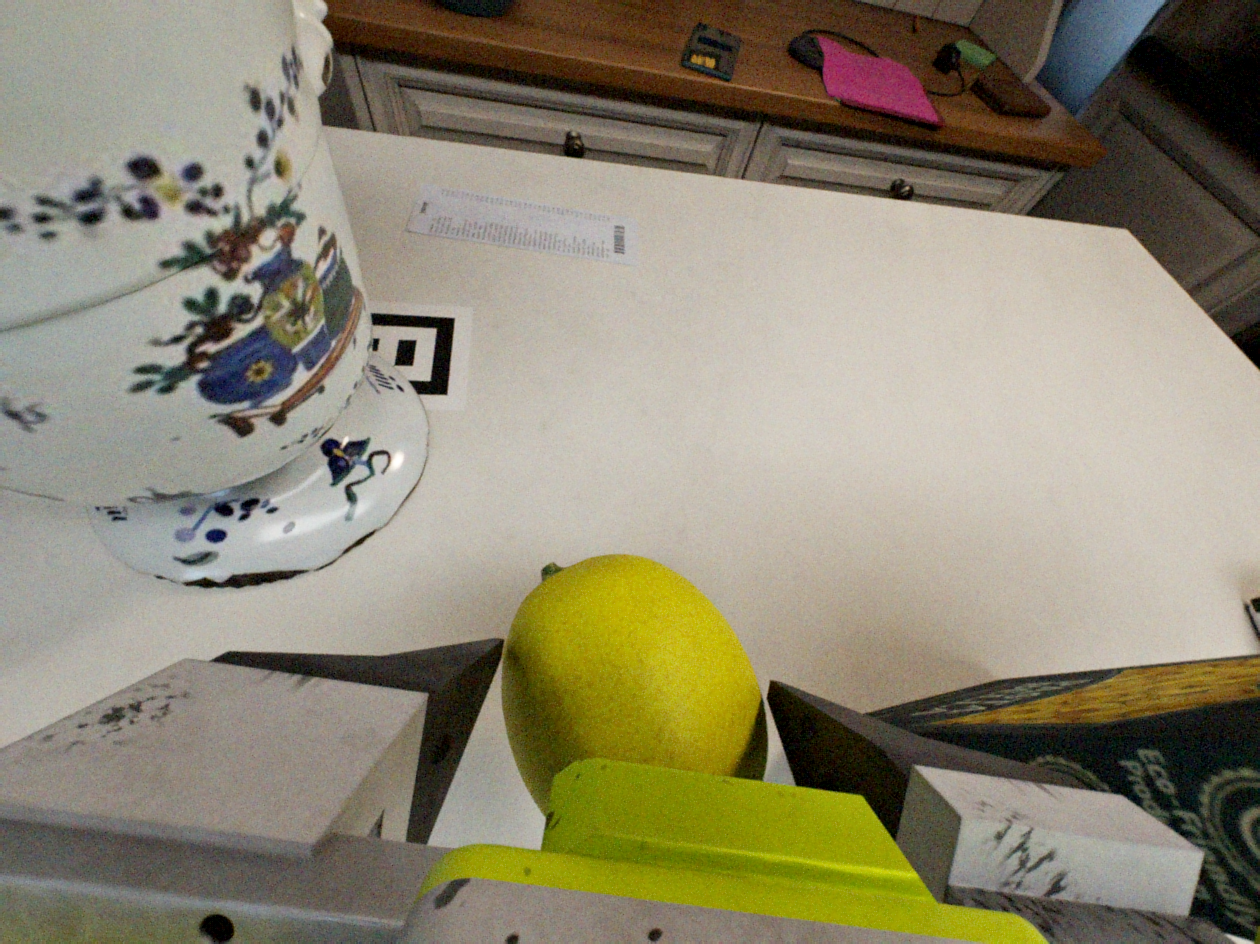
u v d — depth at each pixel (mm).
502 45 585
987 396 386
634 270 382
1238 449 413
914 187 832
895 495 319
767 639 255
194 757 53
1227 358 483
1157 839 68
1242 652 308
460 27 581
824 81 699
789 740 119
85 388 109
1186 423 417
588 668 114
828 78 704
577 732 111
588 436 297
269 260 123
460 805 197
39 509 222
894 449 339
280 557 218
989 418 373
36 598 205
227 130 100
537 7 649
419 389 291
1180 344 480
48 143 77
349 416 244
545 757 114
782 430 328
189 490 157
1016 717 150
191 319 114
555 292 353
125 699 60
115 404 116
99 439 122
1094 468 367
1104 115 1128
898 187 815
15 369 98
